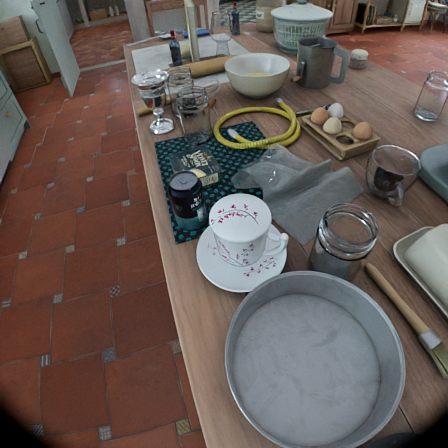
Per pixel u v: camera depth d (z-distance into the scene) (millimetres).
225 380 328
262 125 740
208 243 465
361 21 4304
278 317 379
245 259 393
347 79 926
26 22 3111
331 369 325
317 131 659
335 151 629
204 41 1323
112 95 3084
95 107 2899
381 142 658
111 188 1954
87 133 2521
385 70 979
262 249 401
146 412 999
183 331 375
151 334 1228
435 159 549
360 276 416
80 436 922
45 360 1142
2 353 1152
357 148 607
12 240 1656
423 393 291
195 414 991
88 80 3499
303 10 1016
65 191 1961
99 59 4112
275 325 371
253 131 713
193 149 613
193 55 982
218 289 417
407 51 3737
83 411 995
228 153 652
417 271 401
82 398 1032
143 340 1209
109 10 5973
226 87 922
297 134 677
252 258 397
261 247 392
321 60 809
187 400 1029
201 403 310
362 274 419
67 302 1350
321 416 289
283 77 778
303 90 877
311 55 807
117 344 1198
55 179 2069
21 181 2080
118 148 2308
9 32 2966
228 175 595
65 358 1151
